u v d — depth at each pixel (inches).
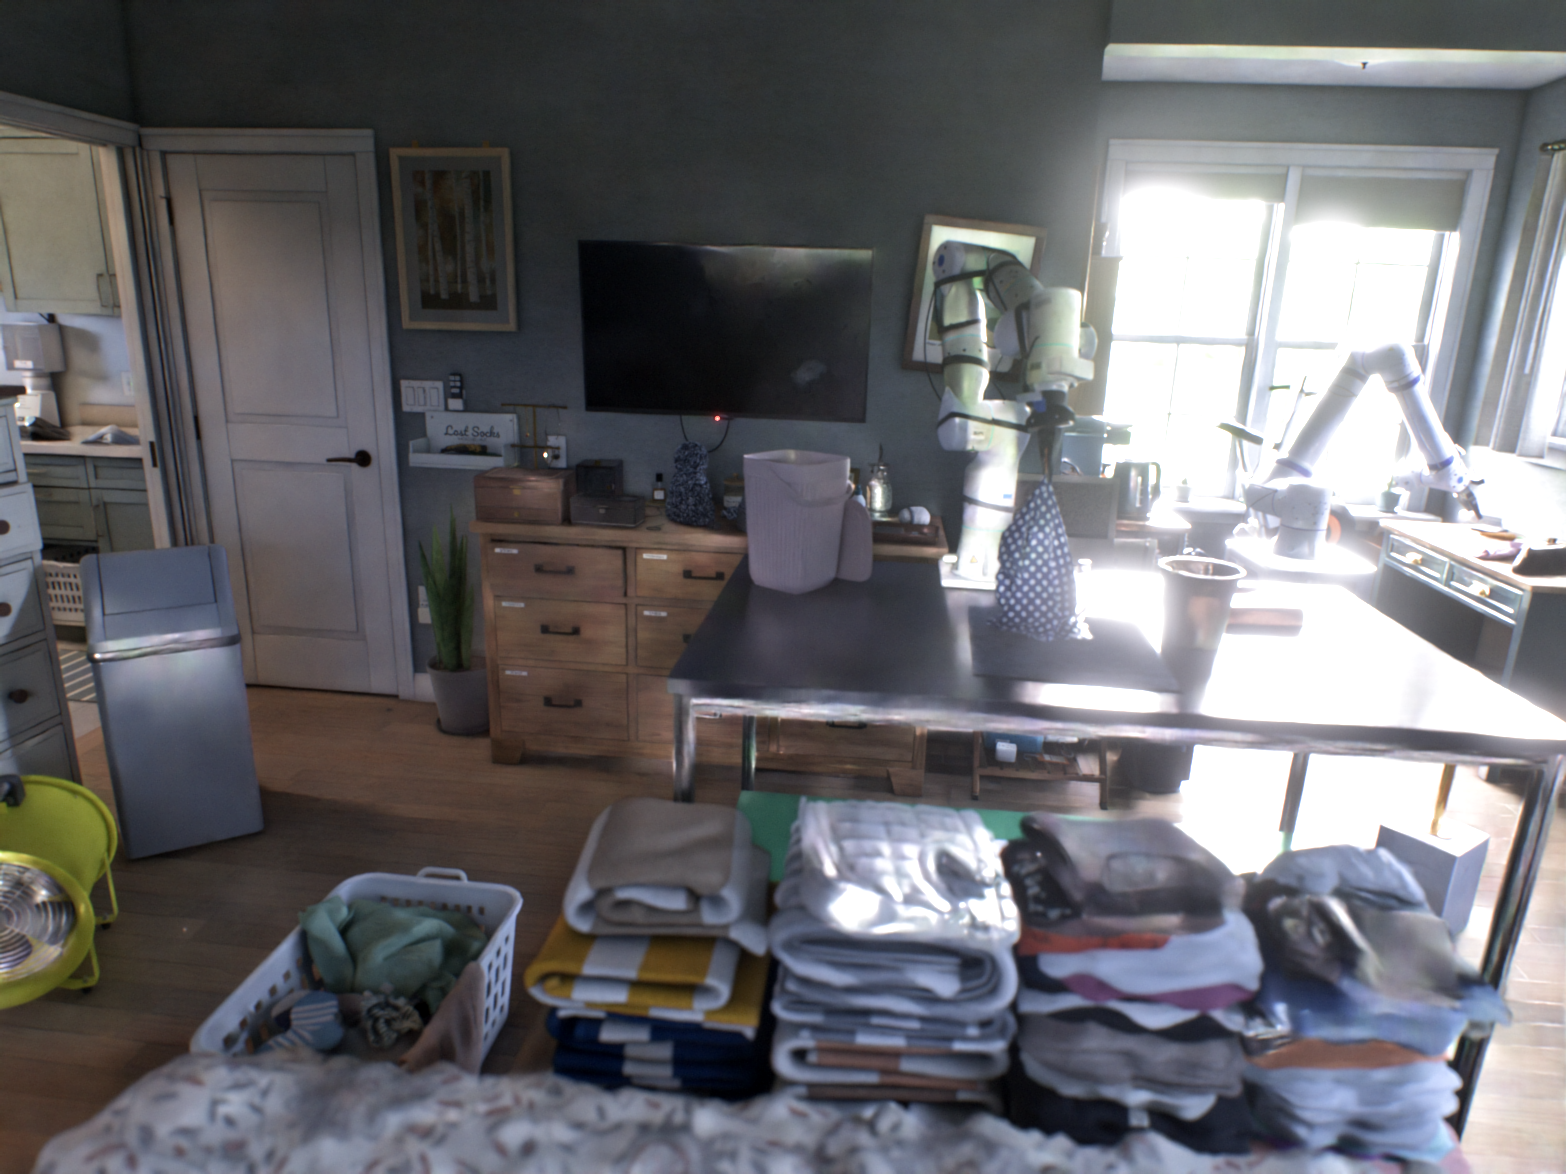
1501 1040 85.94
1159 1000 47.59
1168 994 47.58
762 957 55.34
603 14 123.50
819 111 123.91
